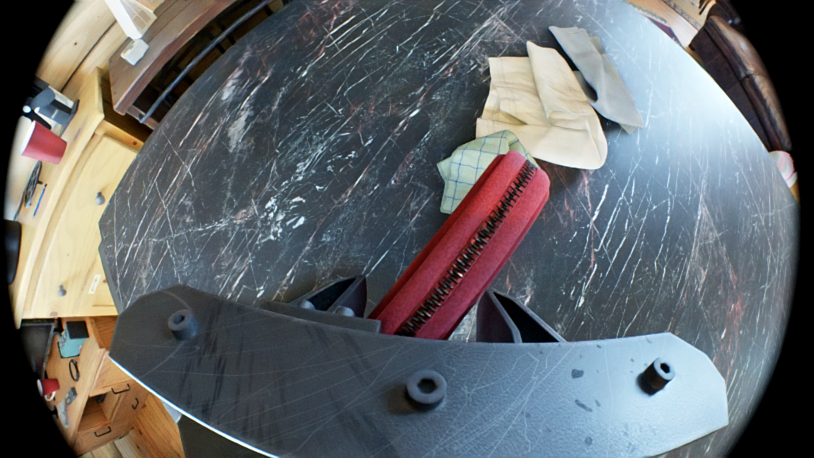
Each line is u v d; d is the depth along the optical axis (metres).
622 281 0.242
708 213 0.243
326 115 0.309
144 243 0.298
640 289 0.237
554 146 0.263
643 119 0.282
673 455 0.171
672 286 0.231
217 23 0.605
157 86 0.555
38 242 0.258
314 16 0.363
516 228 0.089
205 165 0.312
